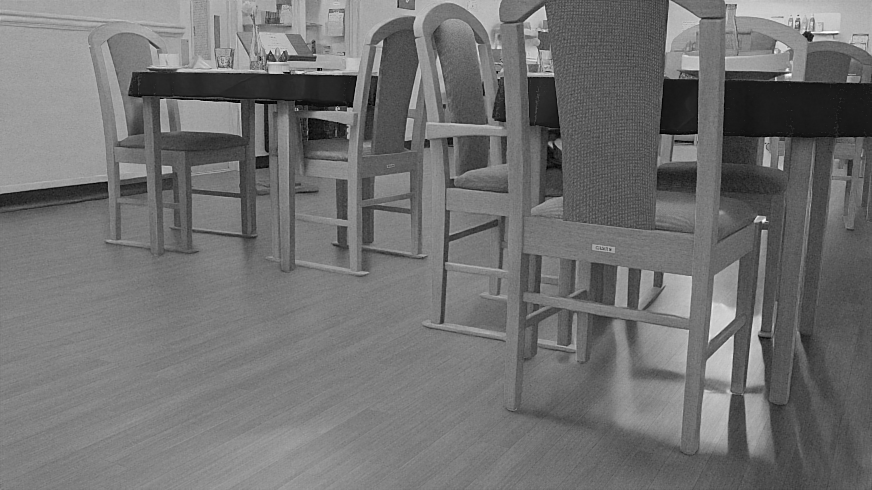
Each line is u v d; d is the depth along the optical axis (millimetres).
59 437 1754
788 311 1956
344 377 2141
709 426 1874
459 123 2579
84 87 4953
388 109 3265
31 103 4661
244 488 1553
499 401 2000
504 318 2699
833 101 1818
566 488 1577
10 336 2418
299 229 4206
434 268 2547
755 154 2880
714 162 1595
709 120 1577
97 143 5075
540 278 2288
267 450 1714
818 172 2474
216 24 6468
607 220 1754
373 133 3255
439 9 2548
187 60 6258
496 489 1568
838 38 13326
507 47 1752
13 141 4590
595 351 2384
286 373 2162
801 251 1922
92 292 2923
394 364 2246
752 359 2337
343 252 3672
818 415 1946
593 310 1807
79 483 1558
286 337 2461
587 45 1658
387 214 4720
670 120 1853
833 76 4364
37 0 4627
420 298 2926
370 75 3107
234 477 1595
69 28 4812
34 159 4714
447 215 2514
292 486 1565
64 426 1809
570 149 1756
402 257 3592
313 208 4887
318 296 2928
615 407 1975
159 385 2061
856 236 4298
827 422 1906
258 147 6940
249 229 3975
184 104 6279
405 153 3431
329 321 2630
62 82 4820
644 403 2003
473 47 2683
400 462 1672
